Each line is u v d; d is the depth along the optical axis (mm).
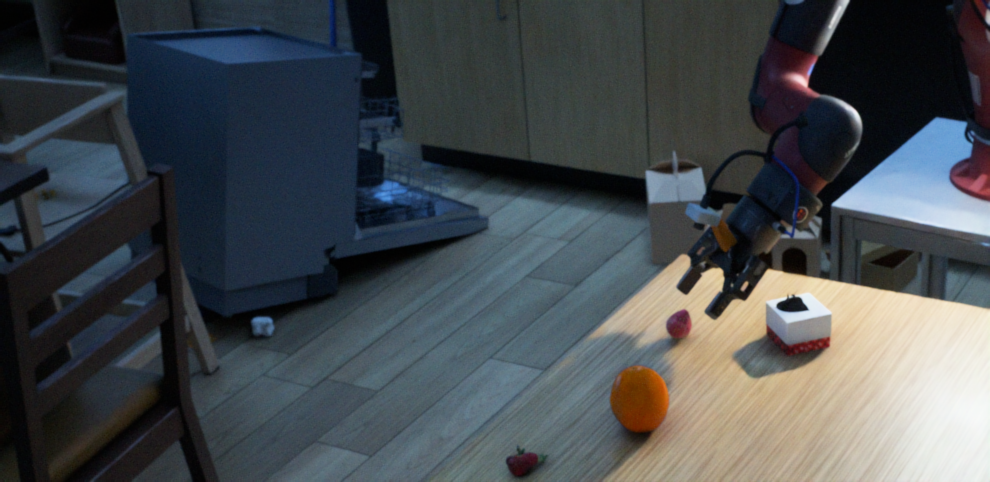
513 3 4387
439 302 4032
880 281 3967
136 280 2550
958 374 2084
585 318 3924
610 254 4256
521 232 4406
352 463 3358
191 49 3826
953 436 1947
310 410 3565
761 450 1934
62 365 2701
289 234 3898
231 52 3838
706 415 2012
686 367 2126
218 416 3554
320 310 4016
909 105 3969
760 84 2215
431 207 4299
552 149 4554
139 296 4128
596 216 4488
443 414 3530
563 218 4483
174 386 2753
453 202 4455
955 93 3898
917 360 2122
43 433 2390
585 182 4667
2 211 3370
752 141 4241
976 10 2174
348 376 3701
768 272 2379
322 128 3878
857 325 2217
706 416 2010
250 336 3900
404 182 4770
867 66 3973
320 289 4031
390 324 3932
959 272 4088
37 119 3455
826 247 4251
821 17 2178
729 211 4022
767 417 2003
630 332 2221
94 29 5826
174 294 2660
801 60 2211
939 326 2207
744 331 2212
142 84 3861
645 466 1910
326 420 3523
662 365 2133
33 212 3150
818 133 2111
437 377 3682
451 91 4625
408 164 4906
